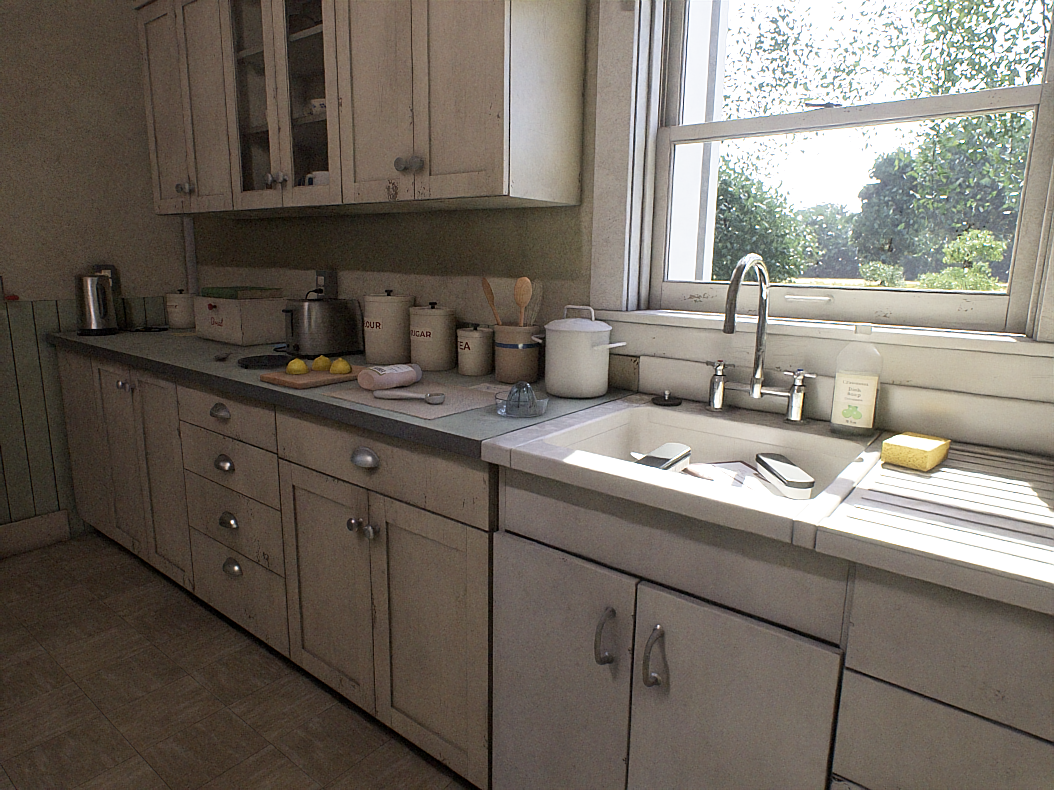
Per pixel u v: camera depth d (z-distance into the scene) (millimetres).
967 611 809
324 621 1760
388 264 2293
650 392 1693
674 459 1232
